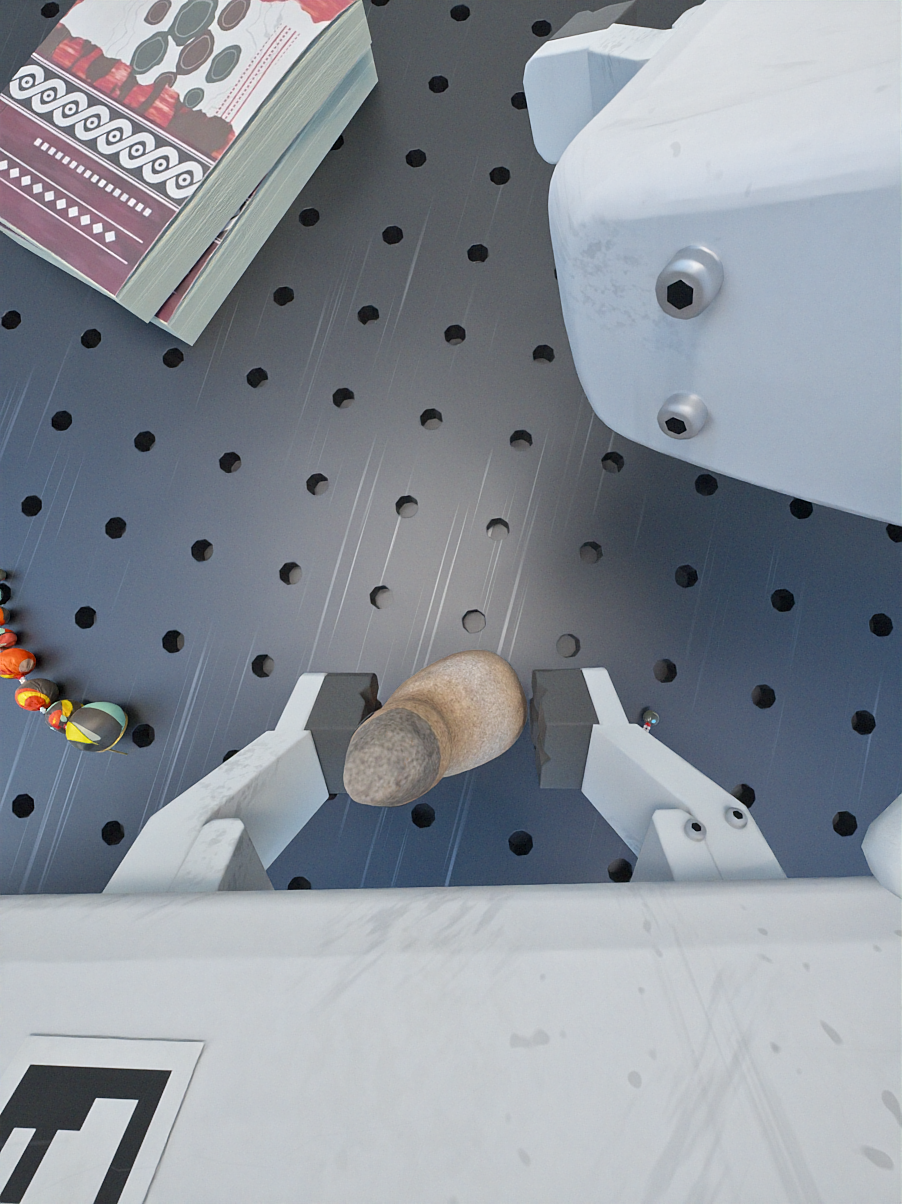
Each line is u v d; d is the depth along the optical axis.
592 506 0.242
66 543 0.248
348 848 0.229
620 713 0.080
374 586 0.241
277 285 0.259
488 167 0.263
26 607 0.245
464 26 0.272
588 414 0.247
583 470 0.244
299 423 0.251
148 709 0.238
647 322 0.054
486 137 0.265
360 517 0.245
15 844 0.233
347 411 0.251
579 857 0.225
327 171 0.265
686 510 0.241
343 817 0.230
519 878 0.225
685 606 0.236
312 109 0.240
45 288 0.263
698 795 0.065
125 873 0.056
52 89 0.230
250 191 0.239
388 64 0.271
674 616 0.236
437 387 0.251
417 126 0.267
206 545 0.256
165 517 0.248
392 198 0.263
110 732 0.222
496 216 0.260
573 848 0.226
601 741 0.077
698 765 0.228
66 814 0.234
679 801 0.065
